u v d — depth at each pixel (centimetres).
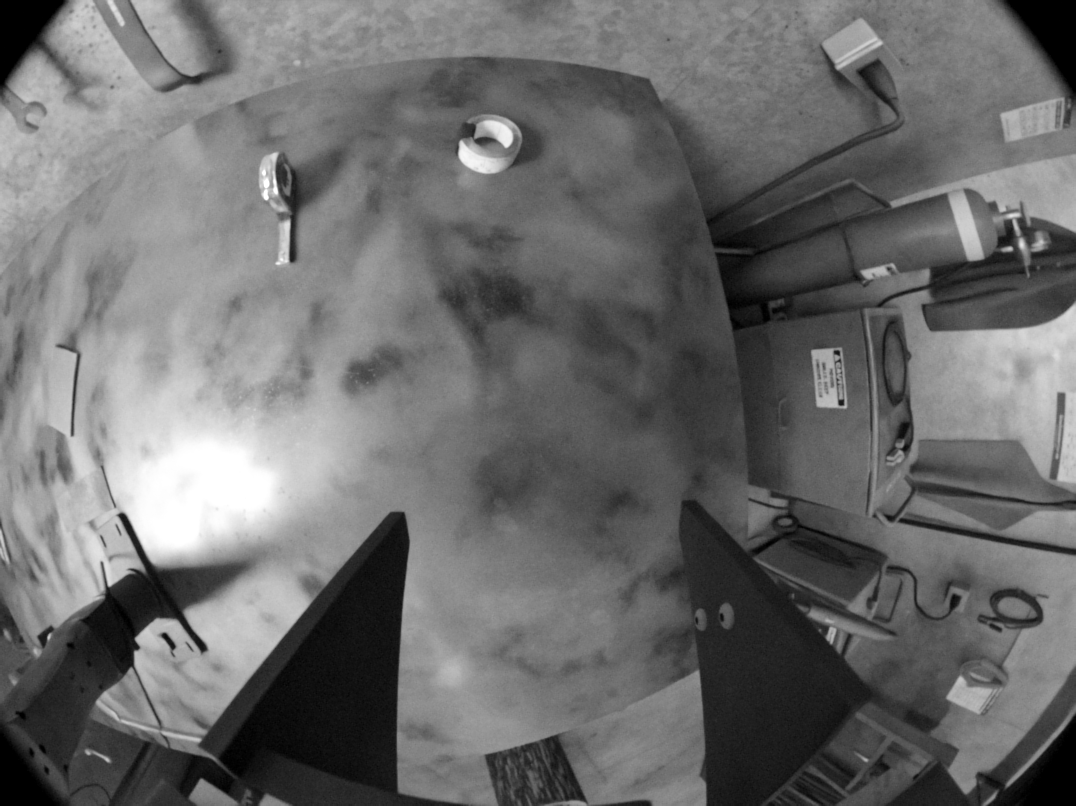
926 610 73.9
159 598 20.0
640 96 33.5
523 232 30.6
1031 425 34.7
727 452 38.3
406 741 29.3
